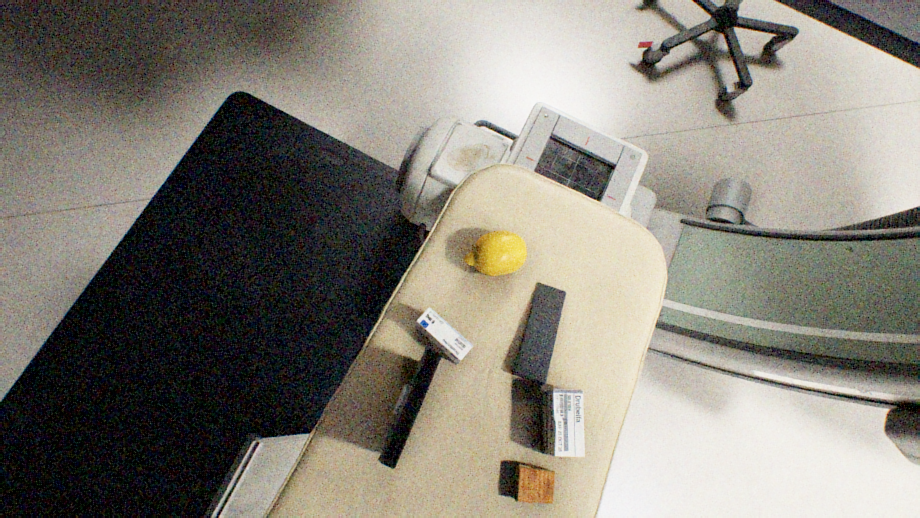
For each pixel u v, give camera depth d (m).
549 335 0.900
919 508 1.785
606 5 2.179
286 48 1.970
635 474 1.713
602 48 2.123
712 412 1.792
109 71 1.871
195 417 1.603
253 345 1.675
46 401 1.571
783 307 1.352
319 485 0.816
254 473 1.105
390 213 1.836
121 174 1.781
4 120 1.785
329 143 1.883
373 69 1.987
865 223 1.593
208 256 1.731
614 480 1.701
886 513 1.768
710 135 2.073
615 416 0.892
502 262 0.870
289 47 1.972
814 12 0.394
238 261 1.738
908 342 1.125
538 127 1.360
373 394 0.859
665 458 1.736
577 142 1.361
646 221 1.544
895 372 1.119
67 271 1.683
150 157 1.807
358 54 1.996
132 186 1.775
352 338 1.714
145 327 1.654
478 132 1.481
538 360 0.881
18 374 1.592
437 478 0.837
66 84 1.841
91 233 1.721
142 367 1.623
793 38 2.122
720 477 1.740
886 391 1.153
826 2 0.386
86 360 1.611
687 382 1.809
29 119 1.795
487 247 0.870
